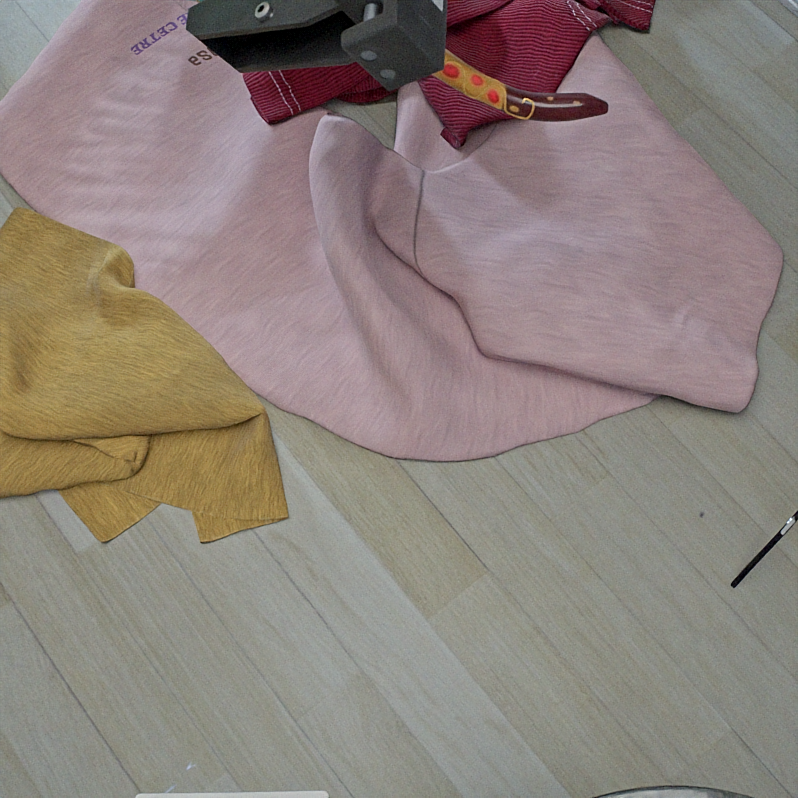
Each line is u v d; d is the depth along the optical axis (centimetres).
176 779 47.9
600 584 50.7
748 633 49.6
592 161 55.8
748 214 55.0
